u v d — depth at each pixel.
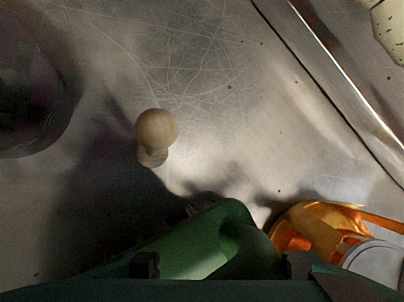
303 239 0.173
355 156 0.215
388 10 0.160
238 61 0.193
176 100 0.174
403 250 0.143
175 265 0.124
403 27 0.159
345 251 0.137
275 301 0.050
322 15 0.220
